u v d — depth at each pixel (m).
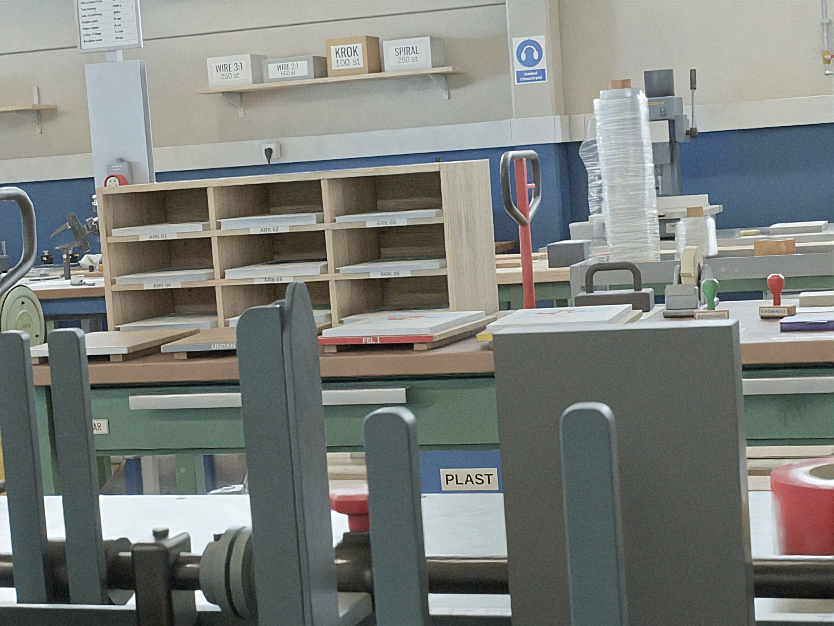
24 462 1.164
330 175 3.233
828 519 1.222
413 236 3.476
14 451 1.165
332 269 3.256
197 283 3.346
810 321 2.716
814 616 1.072
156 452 3.023
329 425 2.896
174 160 8.652
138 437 3.013
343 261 3.303
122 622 1.218
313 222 3.251
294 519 0.994
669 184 7.608
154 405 2.958
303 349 1.001
